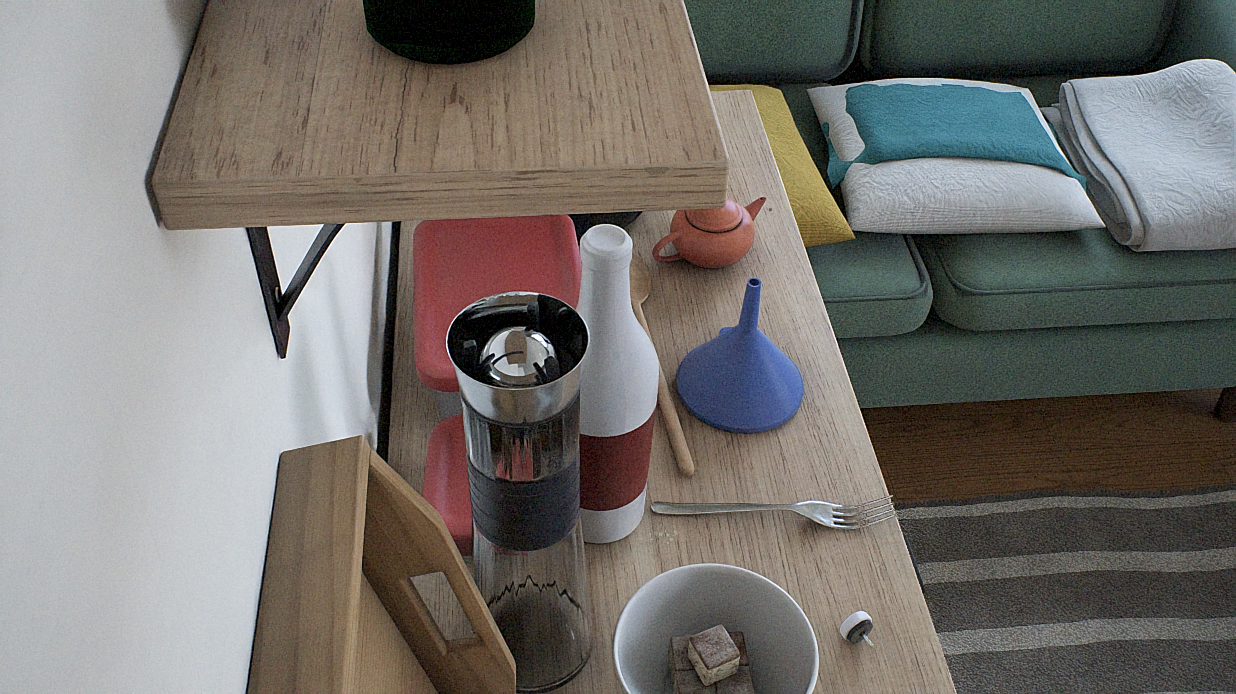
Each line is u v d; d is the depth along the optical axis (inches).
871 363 73.30
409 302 44.32
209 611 17.53
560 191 16.13
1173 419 84.18
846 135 73.92
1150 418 84.20
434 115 16.66
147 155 15.63
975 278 69.64
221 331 19.12
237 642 19.12
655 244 47.20
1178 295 70.18
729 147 52.30
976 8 80.14
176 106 16.68
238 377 20.13
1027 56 82.79
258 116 16.53
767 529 36.98
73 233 12.83
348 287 34.39
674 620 33.23
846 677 33.26
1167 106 75.24
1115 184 70.78
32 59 11.95
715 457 39.09
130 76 15.09
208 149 15.92
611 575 35.58
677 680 31.29
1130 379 76.82
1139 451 81.88
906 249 71.75
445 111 16.74
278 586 20.89
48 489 11.79
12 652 10.78
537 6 19.04
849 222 69.39
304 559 21.20
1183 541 75.89
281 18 18.56
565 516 28.26
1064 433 82.94
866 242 71.30
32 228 11.73
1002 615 71.51
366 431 36.80
